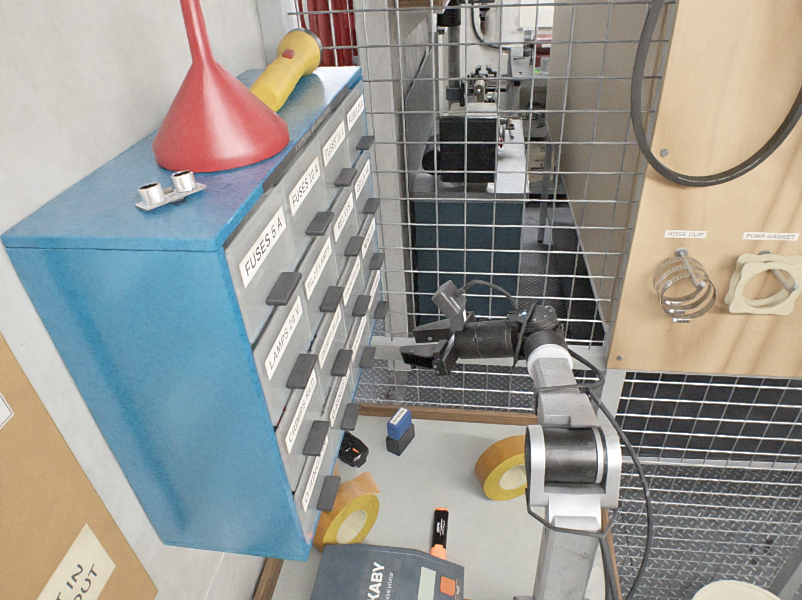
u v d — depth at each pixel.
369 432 1.168
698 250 0.892
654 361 1.033
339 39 2.066
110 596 0.503
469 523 0.982
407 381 2.549
